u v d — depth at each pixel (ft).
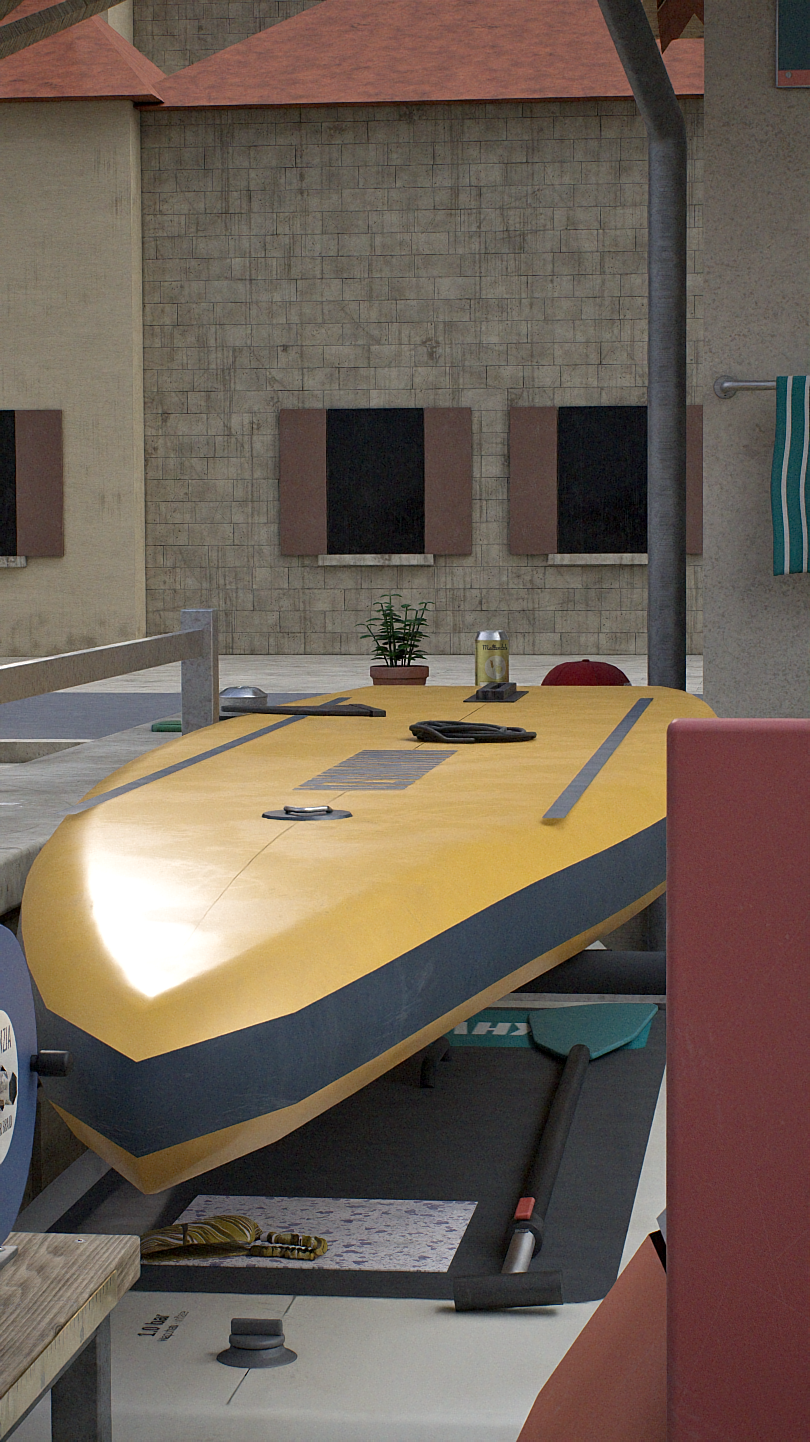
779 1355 2.486
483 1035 14.141
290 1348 8.861
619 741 12.700
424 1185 10.986
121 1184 11.029
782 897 2.461
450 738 12.672
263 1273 9.723
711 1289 2.490
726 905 2.467
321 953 7.718
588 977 9.982
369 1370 8.629
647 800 10.797
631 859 10.173
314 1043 7.543
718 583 18.169
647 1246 2.697
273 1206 10.637
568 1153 11.523
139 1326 9.111
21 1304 6.211
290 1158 11.459
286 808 9.614
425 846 8.868
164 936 7.778
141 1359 8.754
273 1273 9.723
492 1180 11.062
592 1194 10.827
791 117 17.930
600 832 9.918
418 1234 10.212
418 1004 8.074
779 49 17.873
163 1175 7.256
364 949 7.868
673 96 17.995
